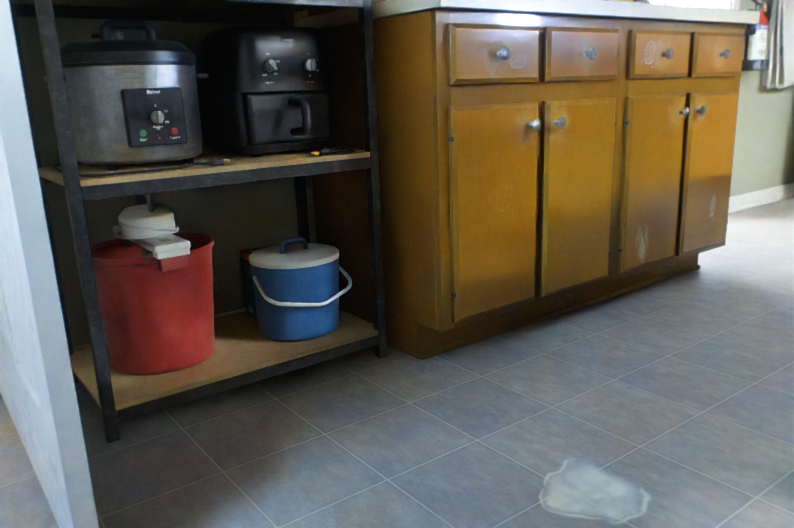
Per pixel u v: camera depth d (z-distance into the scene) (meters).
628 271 2.159
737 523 1.103
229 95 1.641
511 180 1.738
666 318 2.068
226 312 2.013
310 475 1.288
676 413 1.475
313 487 1.248
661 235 2.198
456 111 1.587
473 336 1.933
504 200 1.736
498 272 1.772
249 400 1.616
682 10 2.013
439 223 1.647
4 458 1.392
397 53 1.658
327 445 1.395
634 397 1.557
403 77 1.656
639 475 1.247
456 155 1.613
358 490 1.233
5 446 1.441
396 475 1.277
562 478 1.247
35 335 0.920
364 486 1.245
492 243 1.739
